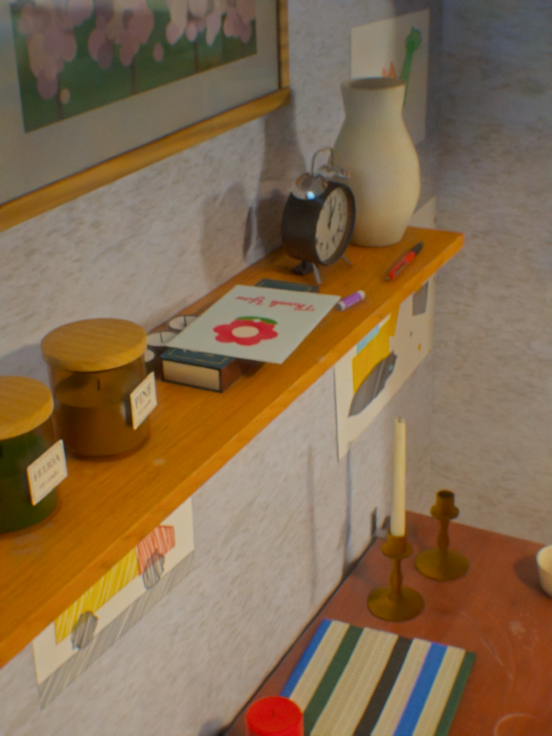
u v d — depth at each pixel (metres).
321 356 1.083
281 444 1.504
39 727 1.106
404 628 1.665
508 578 1.768
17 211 0.914
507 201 1.837
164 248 1.155
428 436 2.090
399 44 1.618
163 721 1.344
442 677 1.549
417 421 2.014
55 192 0.954
